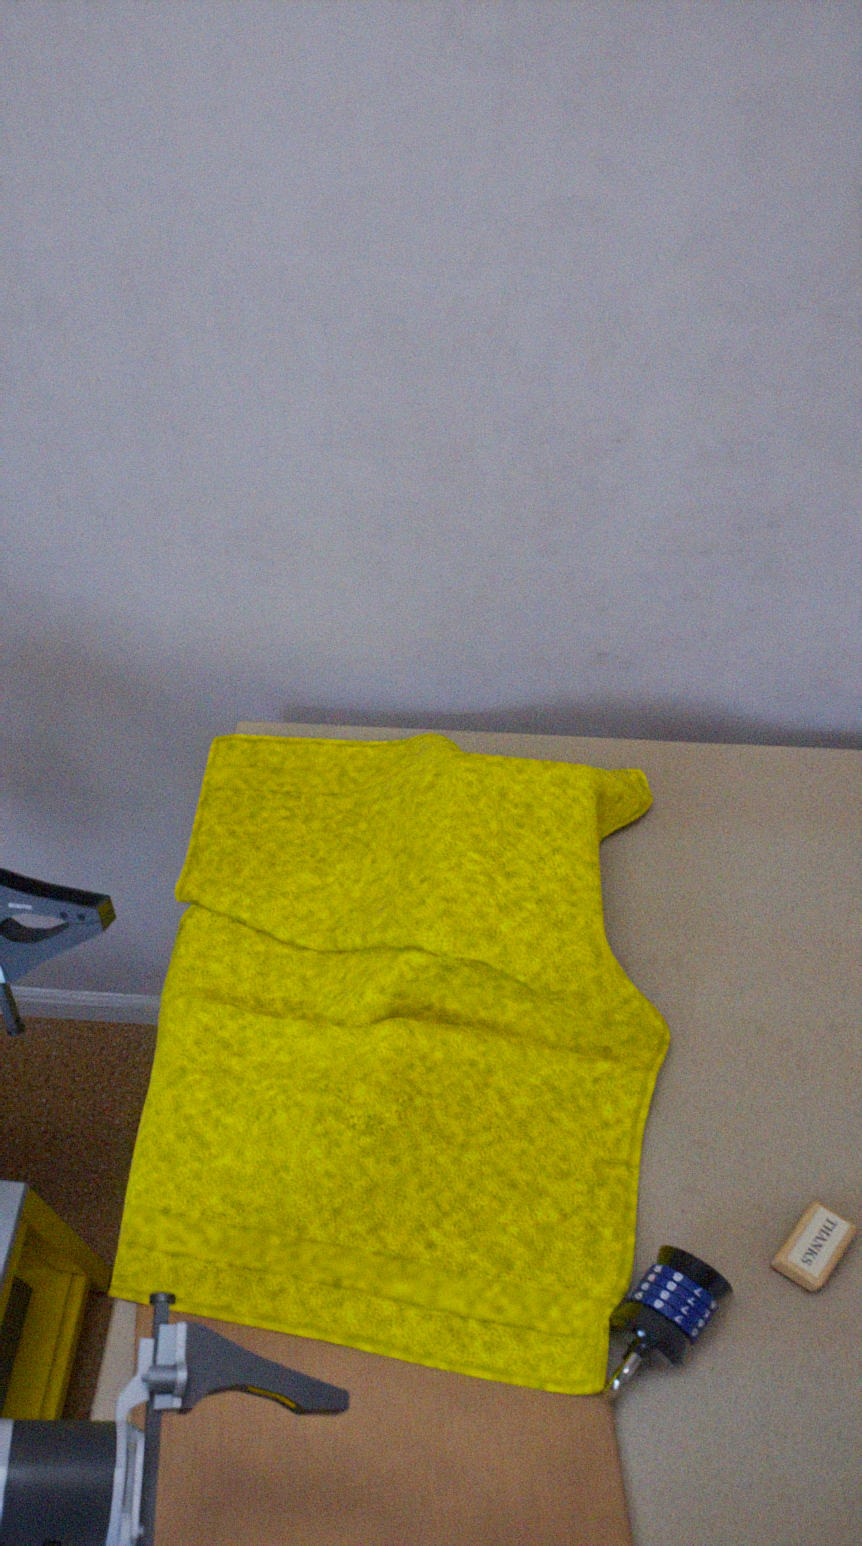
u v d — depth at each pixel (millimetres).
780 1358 784
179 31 670
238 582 1050
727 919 994
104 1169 1750
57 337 850
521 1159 865
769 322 798
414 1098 856
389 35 664
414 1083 863
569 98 686
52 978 1802
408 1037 879
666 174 719
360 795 1059
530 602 1044
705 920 994
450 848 921
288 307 817
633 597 1030
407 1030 881
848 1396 768
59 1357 1468
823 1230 808
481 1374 774
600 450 900
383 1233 831
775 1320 799
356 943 925
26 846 1469
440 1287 809
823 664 1084
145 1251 826
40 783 1346
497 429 891
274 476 945
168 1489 737
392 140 715
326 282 799
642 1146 876
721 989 954
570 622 1062
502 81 681
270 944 981
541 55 667
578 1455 746
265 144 722
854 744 1179
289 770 1091
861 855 1031
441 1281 811
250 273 797
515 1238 829
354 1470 743
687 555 984
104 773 1319
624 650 1088
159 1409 560
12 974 830
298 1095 867
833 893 1008
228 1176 861
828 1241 803
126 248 788
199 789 1333
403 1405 767
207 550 1019
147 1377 558
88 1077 1839
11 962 827
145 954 1705
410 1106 850
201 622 1097
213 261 791
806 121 685
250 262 790
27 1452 521
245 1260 822
